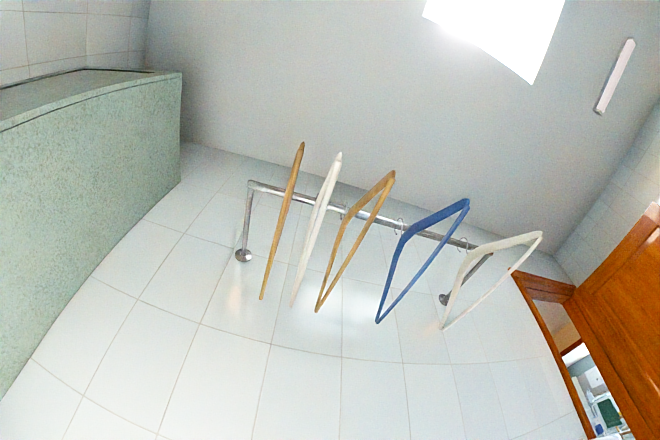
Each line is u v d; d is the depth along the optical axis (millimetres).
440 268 1010
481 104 1054
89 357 346
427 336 687
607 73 695
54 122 292
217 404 395
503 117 1068
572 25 629
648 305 559
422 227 503
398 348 631
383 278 866
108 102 434
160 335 473
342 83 1098
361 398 486
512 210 1419
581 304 1102
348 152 1318
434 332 706
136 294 529
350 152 1317
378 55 995
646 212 683
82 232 456
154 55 1019
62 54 507
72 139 358
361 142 1276
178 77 711
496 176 1288
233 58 1047
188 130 1297
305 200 609
